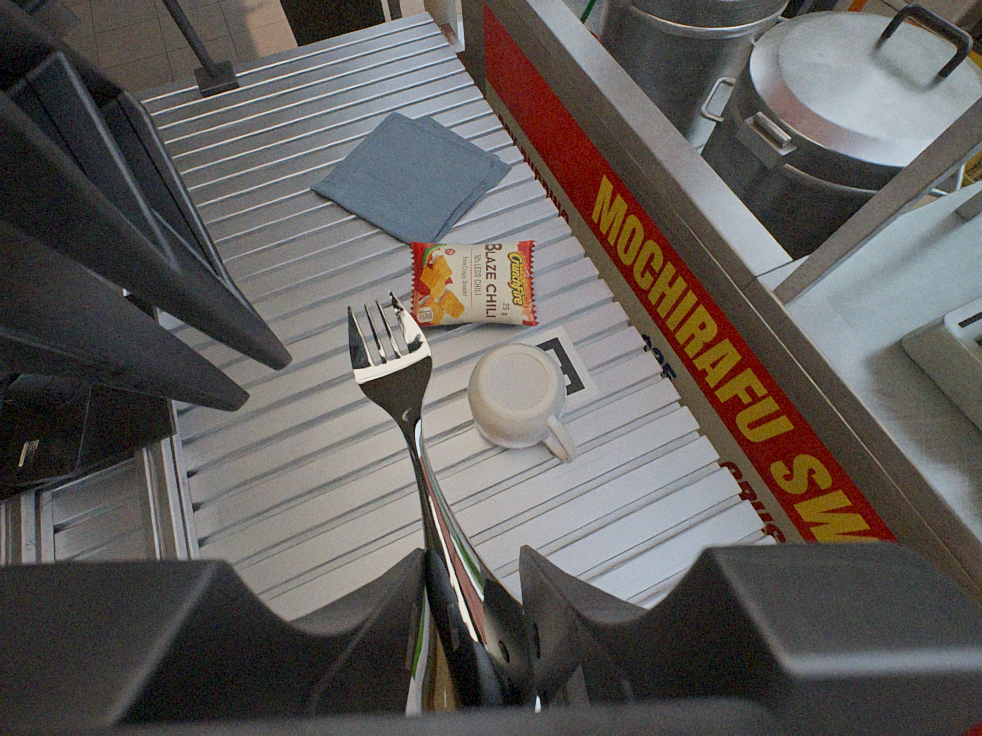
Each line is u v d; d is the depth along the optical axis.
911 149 0.530
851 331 0.403
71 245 0.074
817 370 0.405
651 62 0.781
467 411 0.469
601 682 0.061
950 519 0.344
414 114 0.653
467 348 0.499
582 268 0.540
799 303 0.416
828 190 0.582
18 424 0.423
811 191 0.596
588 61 0.561
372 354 0.498
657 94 0.823
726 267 0.461
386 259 0.550
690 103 0.830
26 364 0.081
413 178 0.597
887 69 0.576
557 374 0.388
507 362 0.392
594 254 0.728
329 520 0.429
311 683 0.051
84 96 0.086
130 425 0.431
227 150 0.630
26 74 0.083
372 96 0.671
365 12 1.567
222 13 2.056
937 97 0.557
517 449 0.452
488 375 0.386
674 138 0.504
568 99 0.615
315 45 0.723
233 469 0.449
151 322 0.117
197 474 0.459
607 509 0.427
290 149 0.629
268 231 0.570
